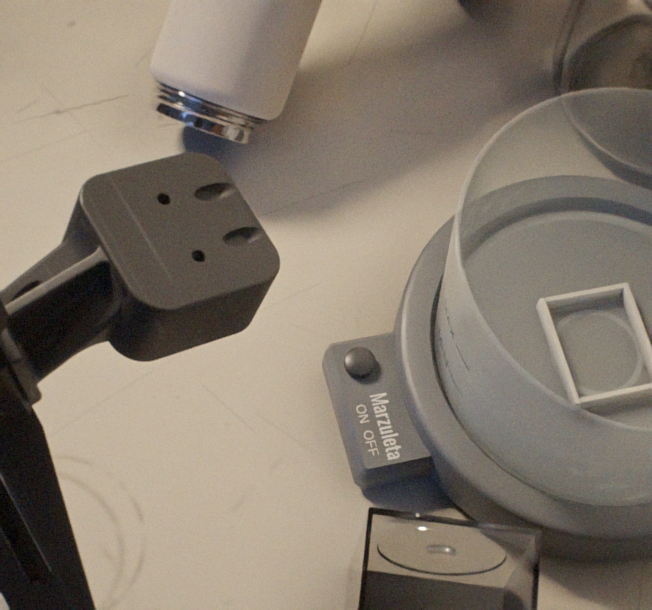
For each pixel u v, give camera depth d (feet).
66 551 1.398
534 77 2.926
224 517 2.479
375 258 2.715
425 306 2.542
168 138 2.773
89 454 2.498
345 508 2.510
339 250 2.714
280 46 2.590
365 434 2.483
